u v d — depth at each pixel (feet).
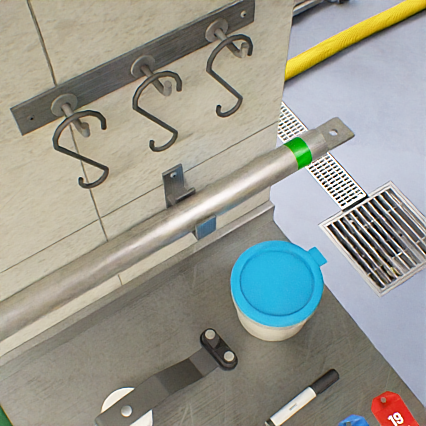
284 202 7.127
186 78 2.415
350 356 3.399
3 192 2.315
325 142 2.934
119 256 2.664
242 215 3.614
